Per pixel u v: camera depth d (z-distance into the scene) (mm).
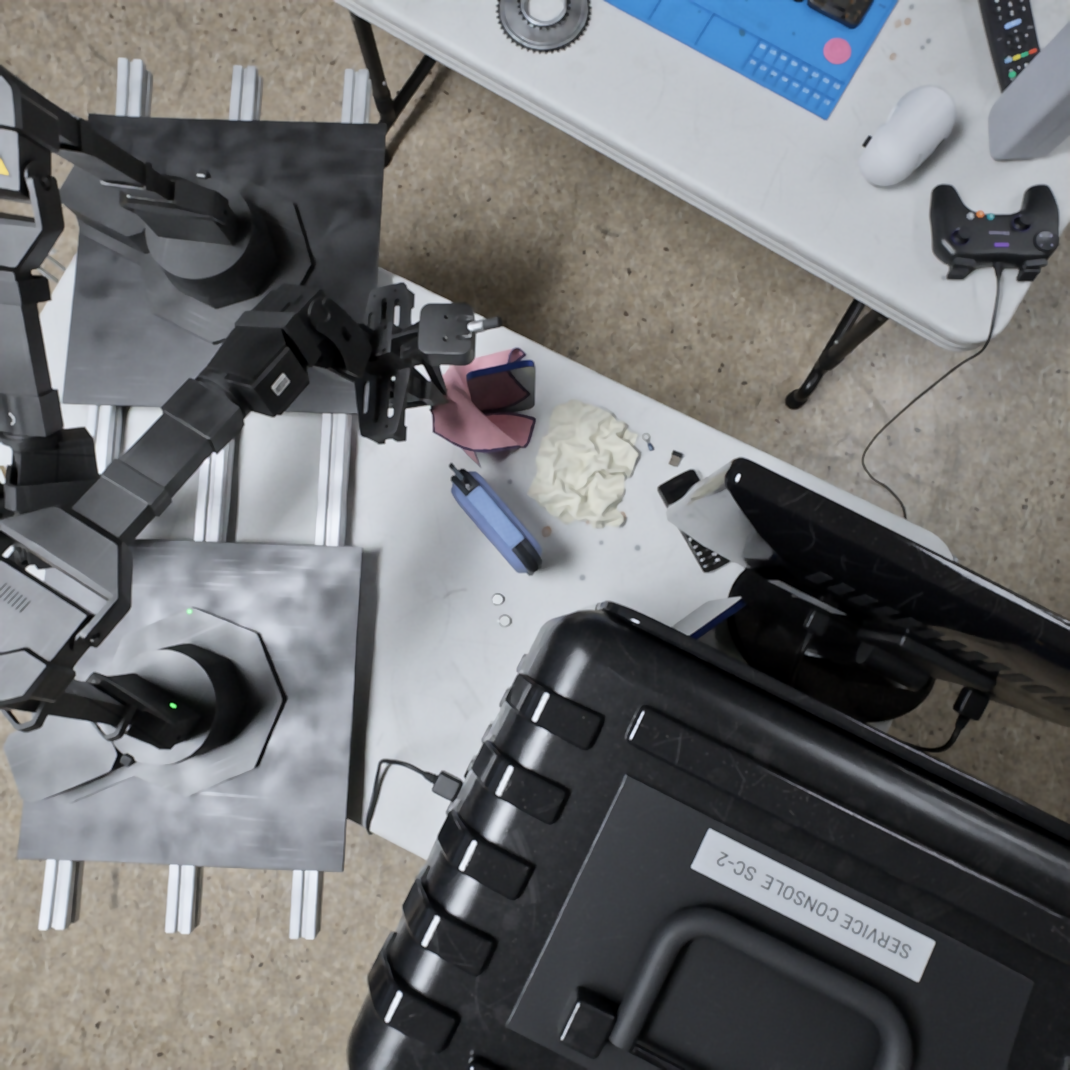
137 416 990
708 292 1650
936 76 1035
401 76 1699
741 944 419
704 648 470
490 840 445
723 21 1041
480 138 1684
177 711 806
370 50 1394
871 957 434
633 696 452
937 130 957
